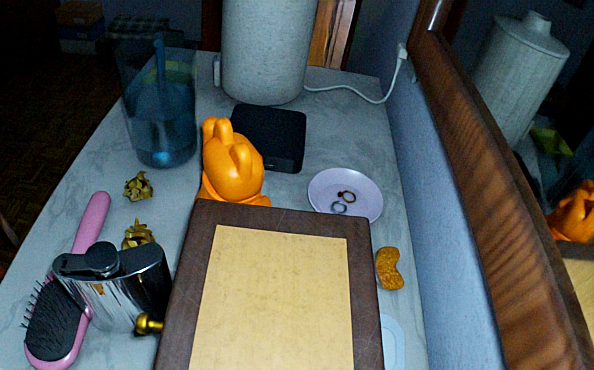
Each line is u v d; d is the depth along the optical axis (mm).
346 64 1439
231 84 601
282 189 498
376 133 625
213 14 2157
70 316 302
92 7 2124
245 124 543
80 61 2234
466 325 326
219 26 2216
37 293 327
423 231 479
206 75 680
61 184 438
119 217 420
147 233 398
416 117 572
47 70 2110
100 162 479
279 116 570
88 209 399
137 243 371
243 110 568
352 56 1315
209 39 2280
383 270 412
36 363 263
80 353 295
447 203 421
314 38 2272
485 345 286
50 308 300
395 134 674
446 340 357
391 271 411
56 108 1844
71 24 2123
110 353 303
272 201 480
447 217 415
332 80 735
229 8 516
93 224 387
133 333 324
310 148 569
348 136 606
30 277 337
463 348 321
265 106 620
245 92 597
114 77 2139
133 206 436
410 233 476
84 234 374
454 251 383
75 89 1996
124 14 2323
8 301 310
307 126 609
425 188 496
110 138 517
